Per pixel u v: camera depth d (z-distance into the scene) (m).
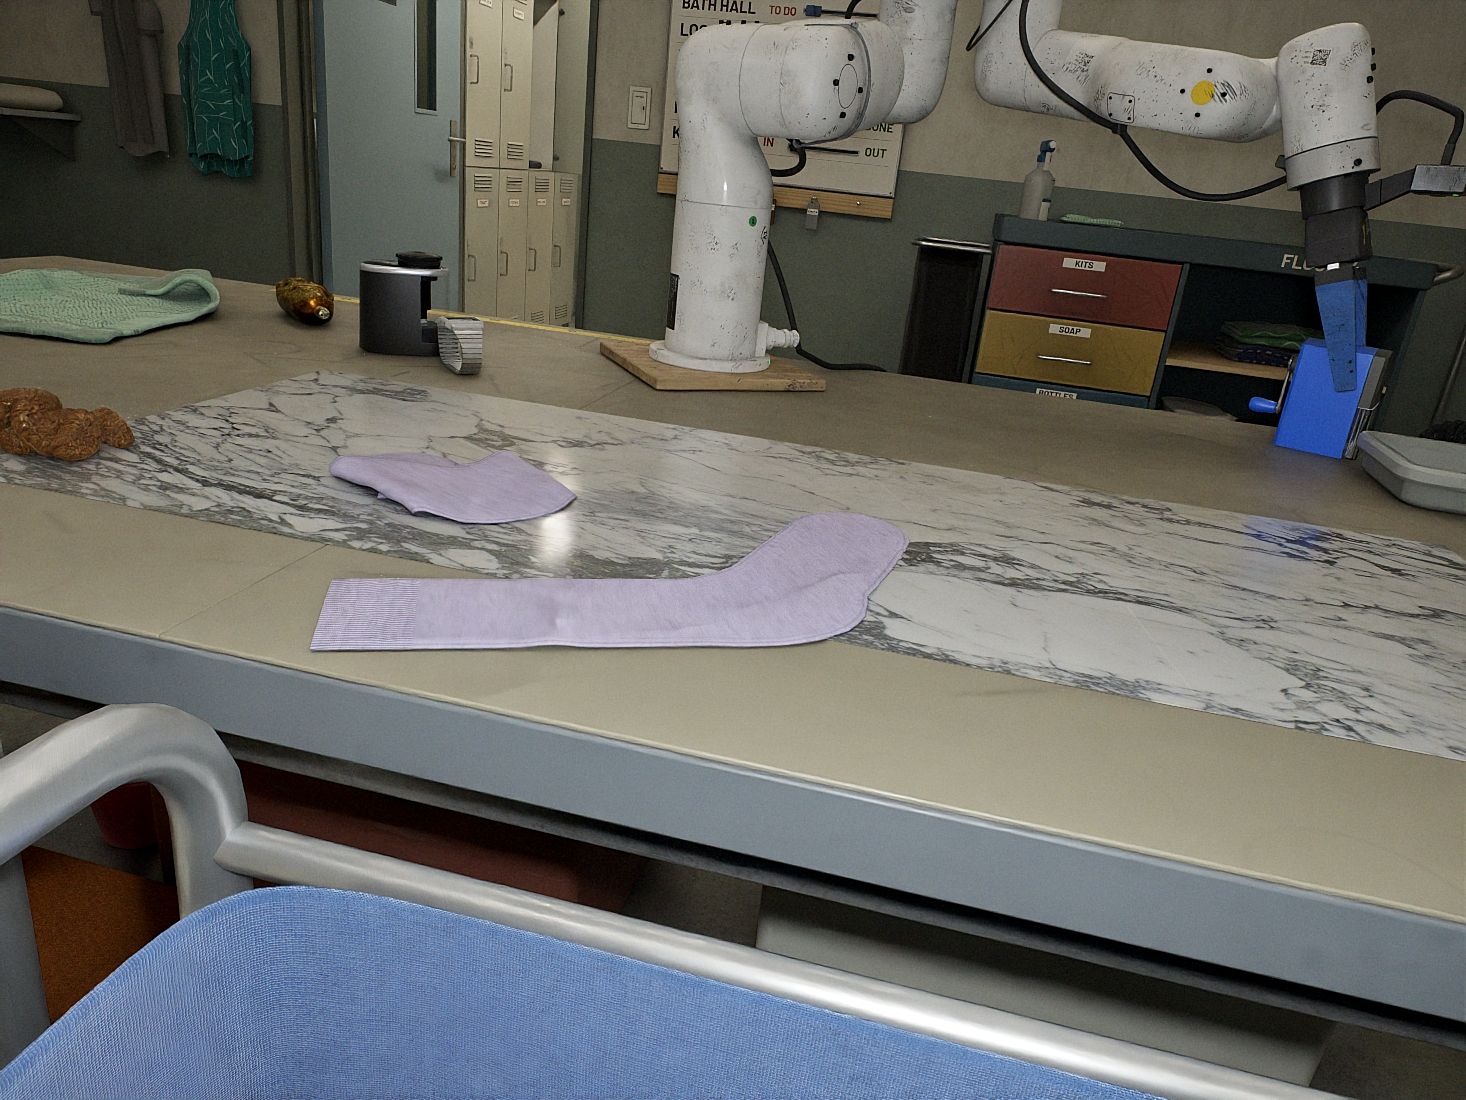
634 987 0.310
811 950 0.907
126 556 0.476
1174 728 0.421
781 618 0.477
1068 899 0.348
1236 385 2.917
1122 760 0.392
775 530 0.602
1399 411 2.908
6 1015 0.410
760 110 0.909
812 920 0.896
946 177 2.985
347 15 3.526
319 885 0.346
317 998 0.337
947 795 0.357
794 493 0.676
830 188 3.050
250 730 0.409
